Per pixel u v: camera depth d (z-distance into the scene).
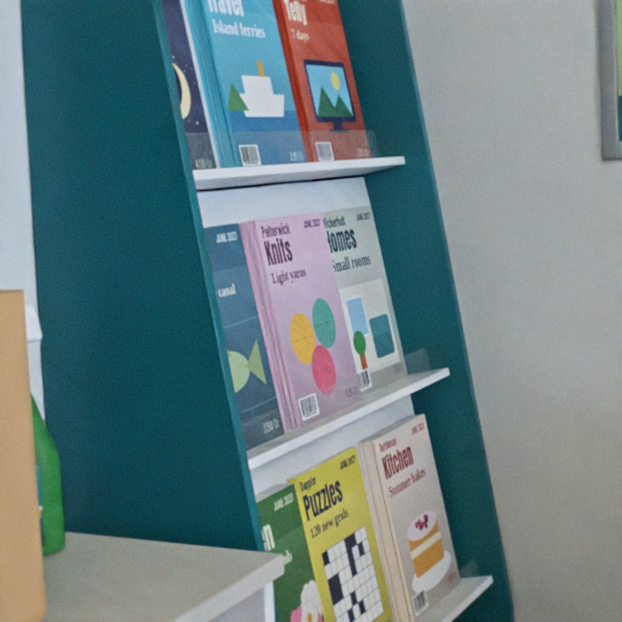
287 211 2.021
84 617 1.272
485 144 2.366
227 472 1.581
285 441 1.753
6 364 1.220
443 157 2.402
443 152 2.401
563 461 2.374
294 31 2.078
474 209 2.389
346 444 2.058
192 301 1.573
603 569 2.365
